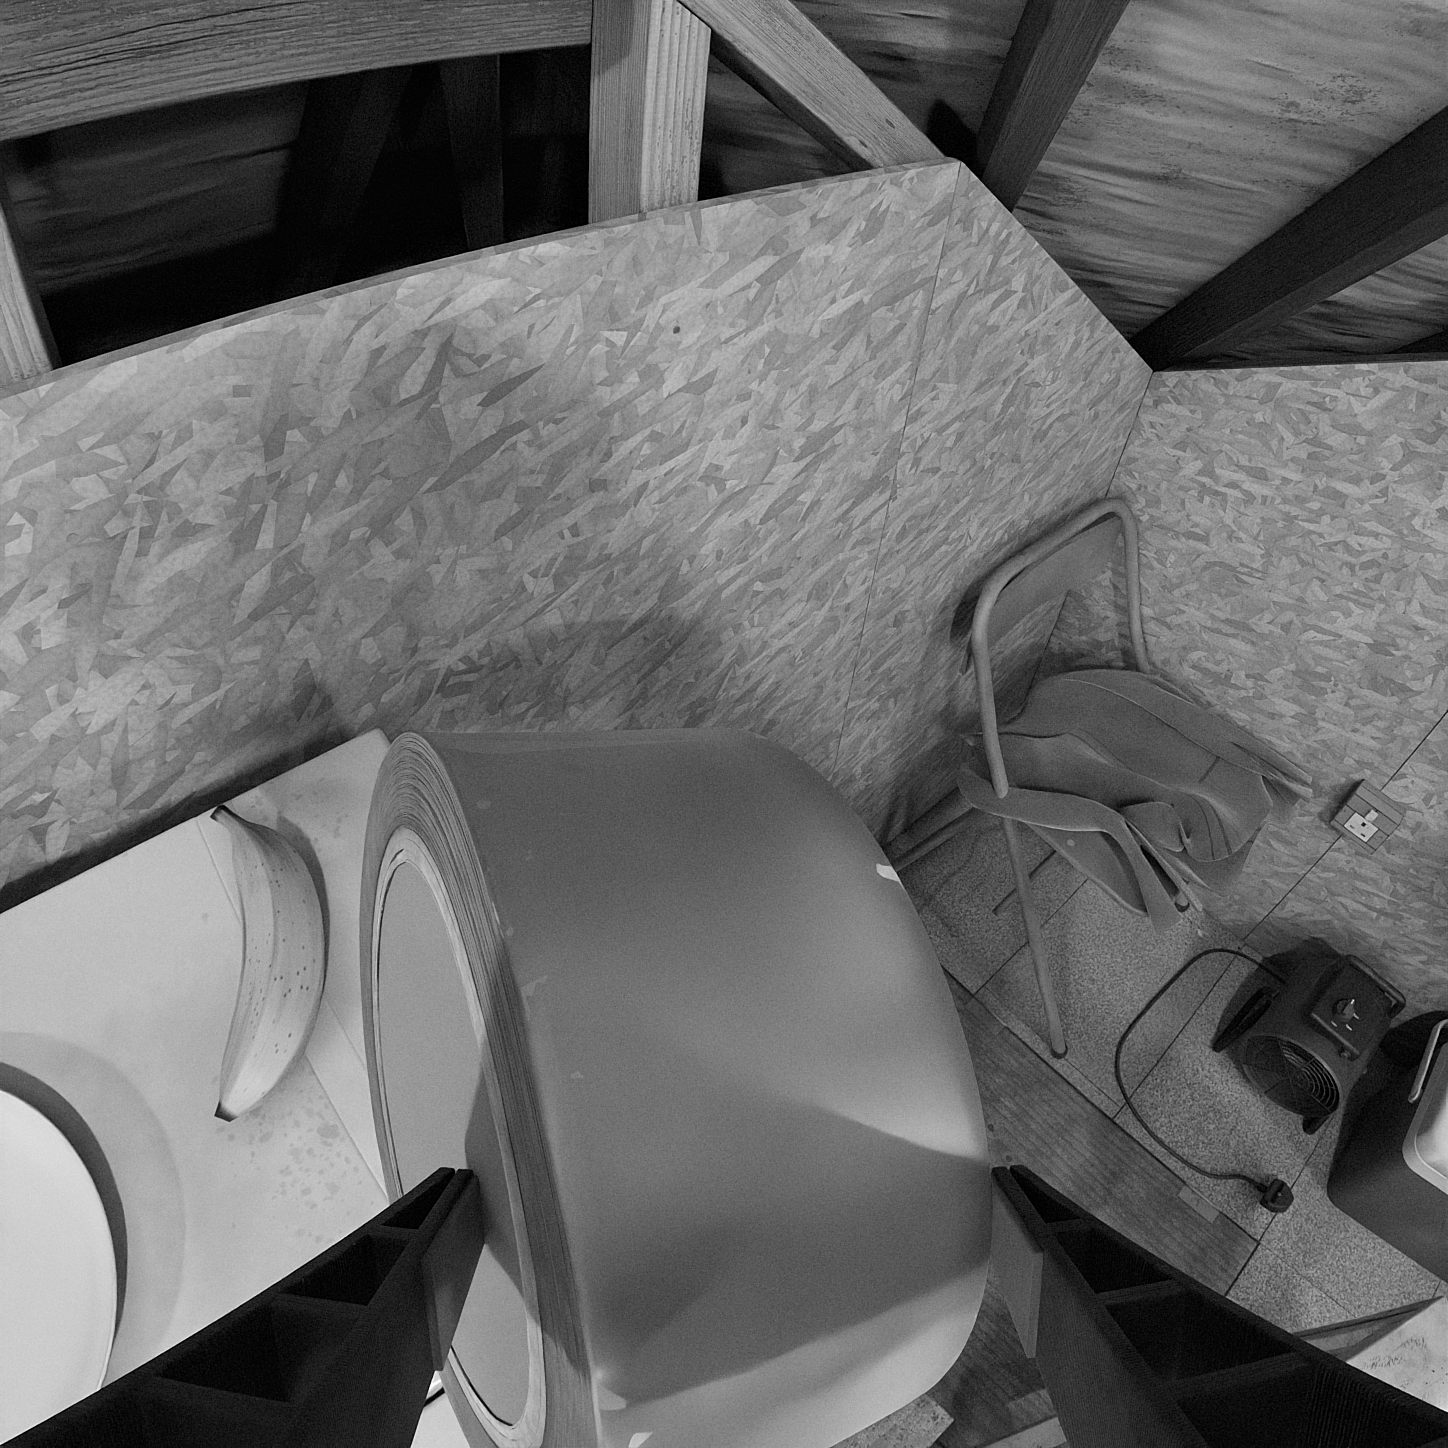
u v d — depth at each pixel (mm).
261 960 352
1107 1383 60
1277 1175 1310
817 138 743
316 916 384
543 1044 74
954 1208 89
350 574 541
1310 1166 1326
